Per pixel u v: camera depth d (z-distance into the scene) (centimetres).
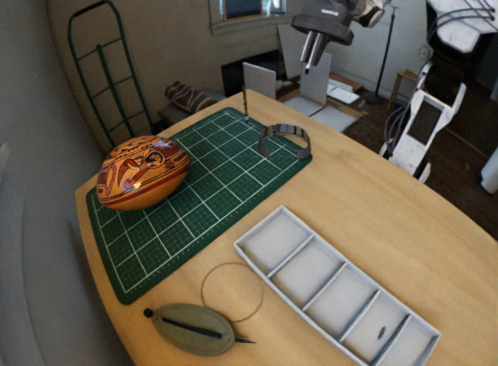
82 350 13.5
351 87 227.5
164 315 22.2
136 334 20.4
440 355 16.2
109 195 23.8
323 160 43.0
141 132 165.7
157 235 31.3
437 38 41.7
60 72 77.2
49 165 36.1
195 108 123.2
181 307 23.8
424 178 61.1
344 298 24.8
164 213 34.2
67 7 59.6
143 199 25.6
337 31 28.7
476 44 31.8
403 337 19.7
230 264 29.0
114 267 26.7
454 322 19.2
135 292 24.5
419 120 61.8
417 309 22.4
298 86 234.3
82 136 92.7
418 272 26.3
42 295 13.3
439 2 31.9
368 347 19.7
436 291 23.6
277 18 198.7
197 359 19.4
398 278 26.2
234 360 19.8
